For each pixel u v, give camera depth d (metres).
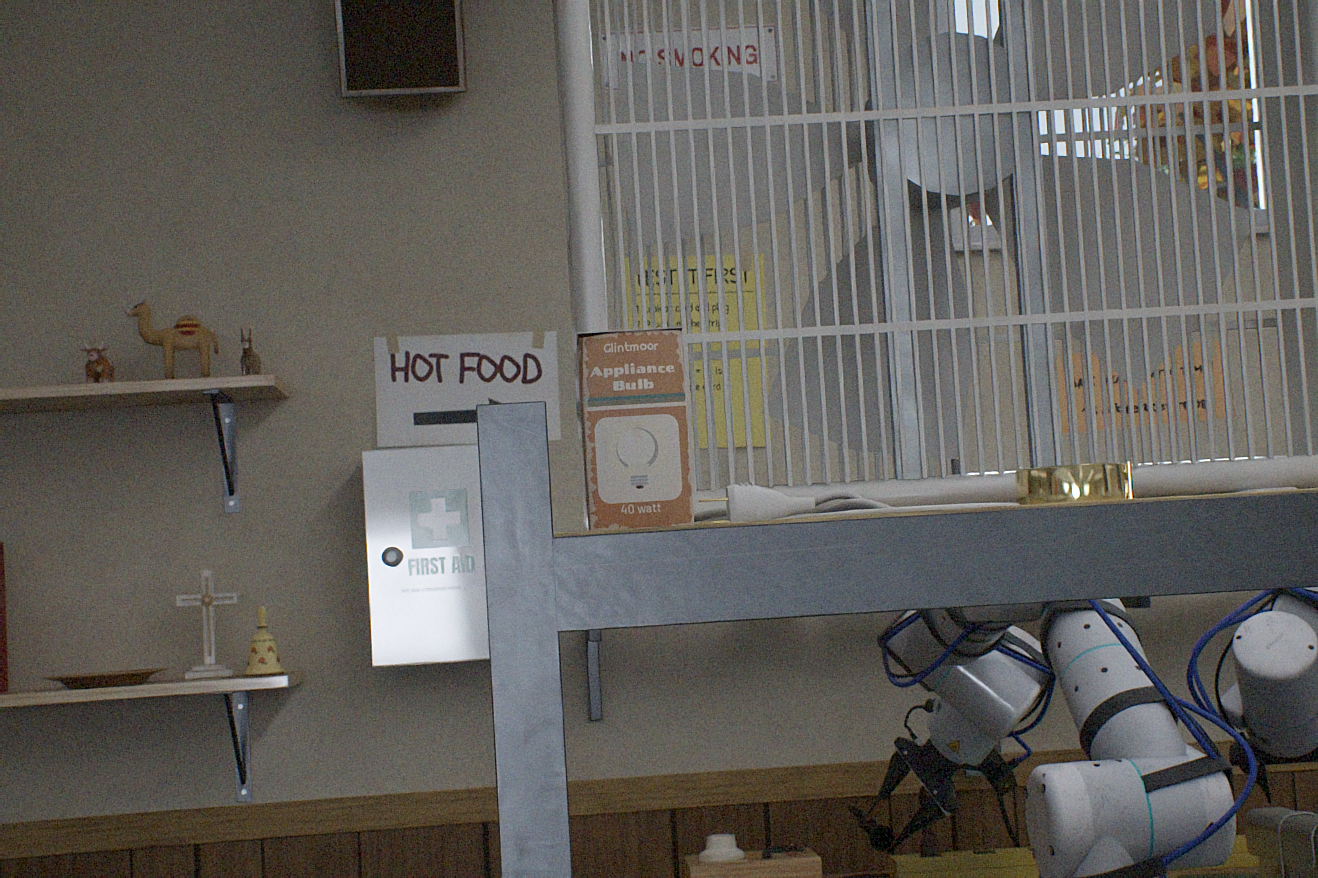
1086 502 0.978
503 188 3.509
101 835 3.388
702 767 3.453
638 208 1.385
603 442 1.000
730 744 3.458
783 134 1.473
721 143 1.469
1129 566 0.973
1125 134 1.515
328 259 3.484
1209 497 0.981
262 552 3.441
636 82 1.481
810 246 1.391
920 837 3.462
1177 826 2.267
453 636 3.325
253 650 3.285
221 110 3.494
